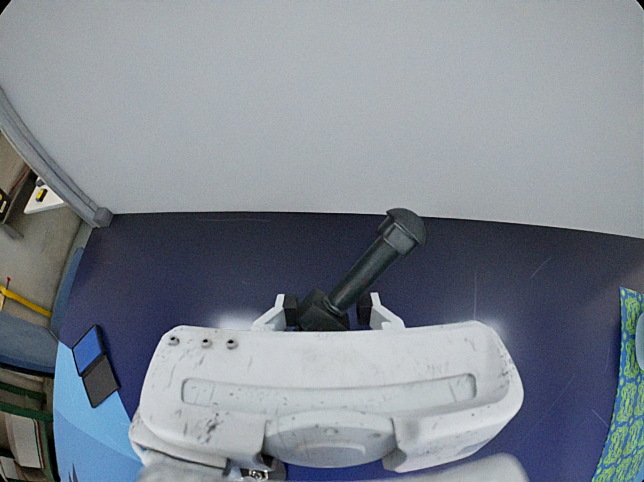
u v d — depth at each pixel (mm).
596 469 143
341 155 340
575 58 133
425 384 112
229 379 114
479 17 147
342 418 85
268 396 110
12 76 127
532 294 350
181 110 280
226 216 482
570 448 203
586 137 212
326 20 182
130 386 342
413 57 205
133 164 372
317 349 133
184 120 295
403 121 278
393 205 423
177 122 298
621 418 177
